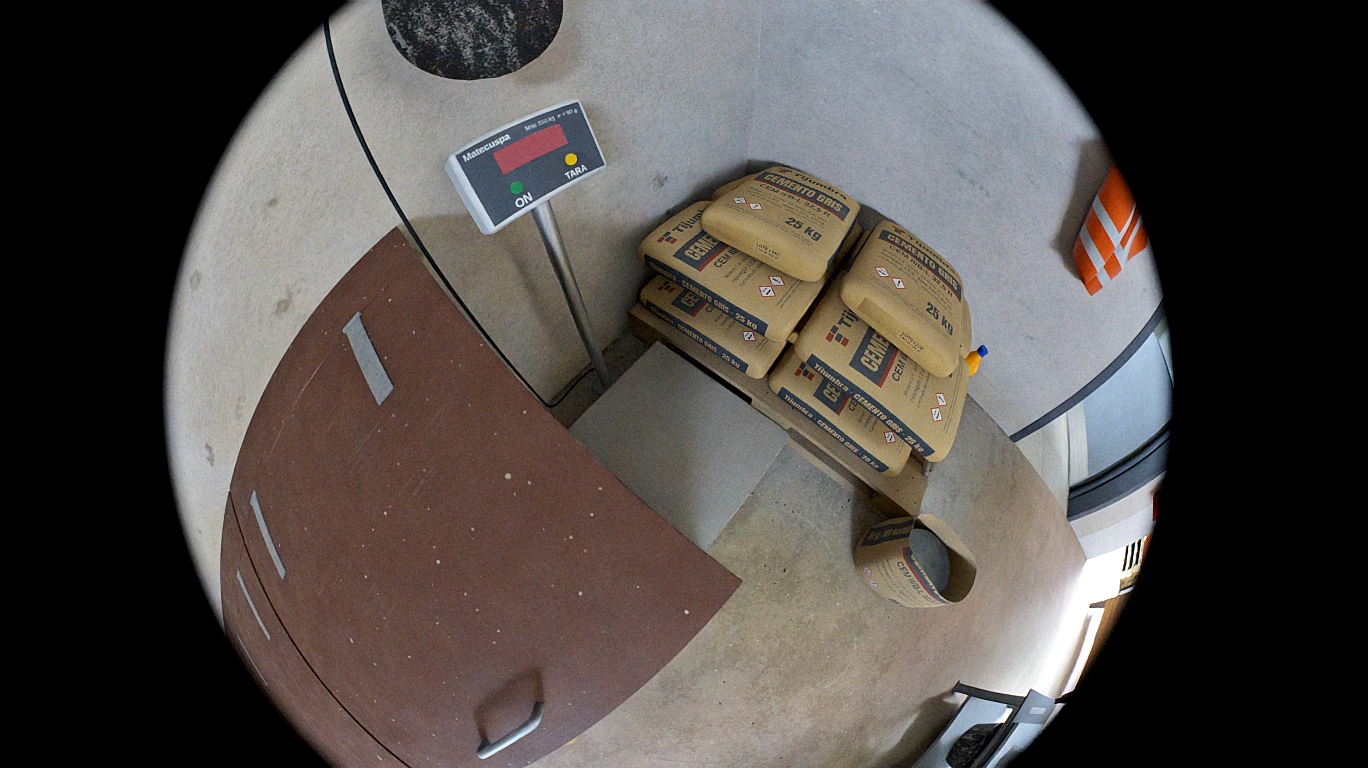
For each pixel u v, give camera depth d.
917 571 0.519
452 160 0.273
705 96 0.678
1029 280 0.515
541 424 0.311
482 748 0.148
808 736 0.500
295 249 0.195
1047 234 0.349
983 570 0.671
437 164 0.346
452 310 0.325
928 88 0.369
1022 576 0.582
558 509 0.290
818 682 0.611
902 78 0.406
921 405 0.567
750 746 0.510
